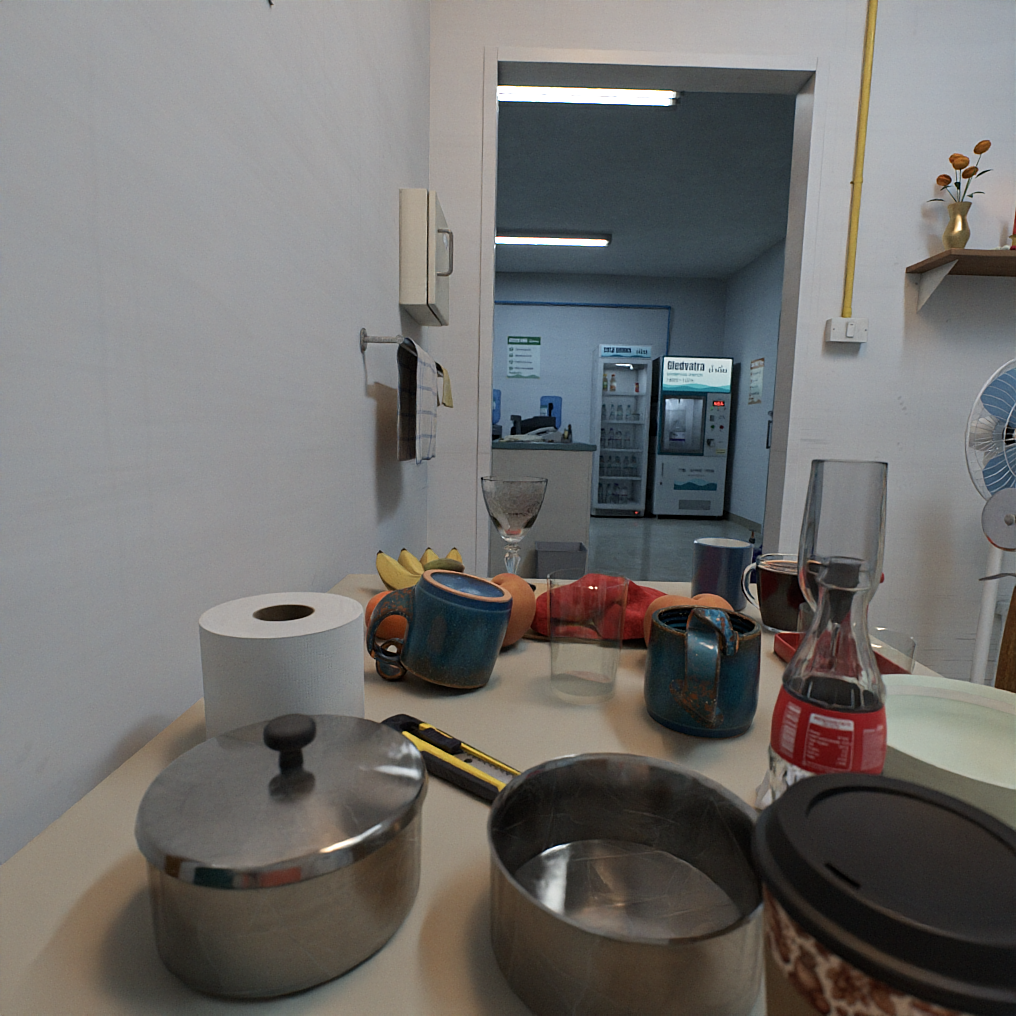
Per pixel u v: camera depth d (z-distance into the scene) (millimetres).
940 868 161
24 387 341
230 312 586
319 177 831
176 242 490
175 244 488
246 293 620
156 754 416
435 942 268
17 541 339
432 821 354
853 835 176
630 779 328
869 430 1899
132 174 431
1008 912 146
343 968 247
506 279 7201
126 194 425
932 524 1940
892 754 330
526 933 230
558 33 1745
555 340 7297
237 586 617
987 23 1730
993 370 1870
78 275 381
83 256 385
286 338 731
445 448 1917
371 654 544
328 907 239
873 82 1756
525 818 310
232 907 228
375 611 550
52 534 365
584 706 511
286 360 734
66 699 379
